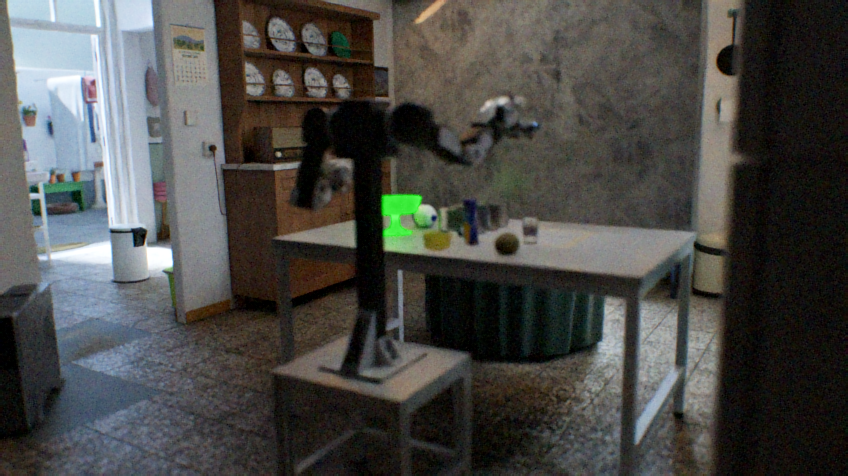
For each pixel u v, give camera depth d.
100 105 6.595
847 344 1.051
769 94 1.063
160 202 7.020
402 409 1.712
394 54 3.127
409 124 1.735
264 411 2.768
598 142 2.683
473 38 2.901
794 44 1.026
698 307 4.163
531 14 2.746
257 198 4.045
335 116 1.864
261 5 4.312
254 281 4.174
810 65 1.019
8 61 3.043
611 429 2.551
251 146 4.336
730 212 1.115
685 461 2.300
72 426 2.654
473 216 2.320
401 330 3.326
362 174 1.861
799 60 1.026
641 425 2.098
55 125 8.929
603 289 1.905
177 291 4.018
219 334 3.801
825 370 1.074
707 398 2.813
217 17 4.014
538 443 2.452
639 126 2.588
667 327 3.779
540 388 2.955
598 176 2.704
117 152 6.618
